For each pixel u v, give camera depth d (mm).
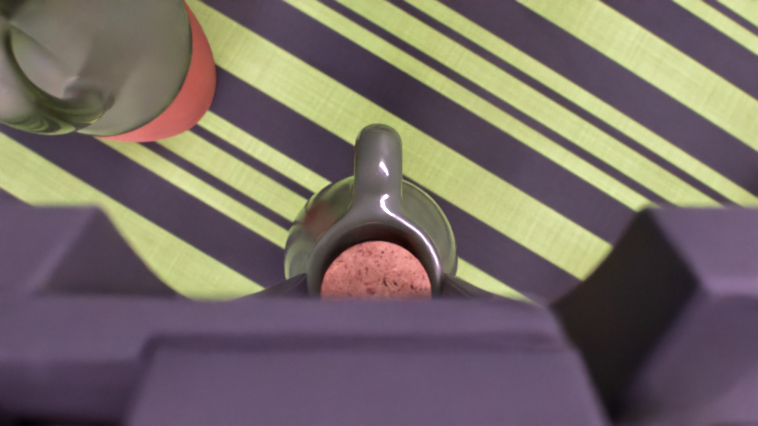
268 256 283
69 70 174
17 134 278
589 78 292
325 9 286
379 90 287
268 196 283
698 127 294
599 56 292
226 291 282
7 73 128
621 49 293
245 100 284
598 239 291
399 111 287
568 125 291
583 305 55
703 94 295
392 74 287
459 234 287
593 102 292
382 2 288
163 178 281
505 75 290
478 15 290
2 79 127
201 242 281
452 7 289
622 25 293
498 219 289
